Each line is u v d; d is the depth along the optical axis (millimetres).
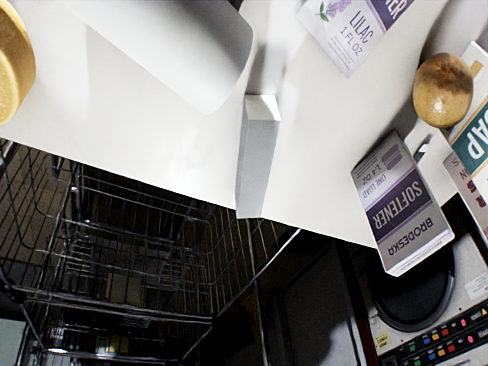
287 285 2718
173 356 3492
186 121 210
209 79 132
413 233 205
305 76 197
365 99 218
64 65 162
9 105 144
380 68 199
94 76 172
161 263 1207
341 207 319
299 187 282
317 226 339
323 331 2182
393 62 196
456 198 1345
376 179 248
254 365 2849
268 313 2830
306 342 2334
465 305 1197
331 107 219
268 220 1897
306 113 221
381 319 1628
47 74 164
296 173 268
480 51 180
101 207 1574
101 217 1635
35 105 176
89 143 207
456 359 1178
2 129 183
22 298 691
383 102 222
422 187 207
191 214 1736
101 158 220
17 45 136
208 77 131
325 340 2140
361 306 1780
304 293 2498
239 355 3176
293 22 169
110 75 174
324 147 249
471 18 175
